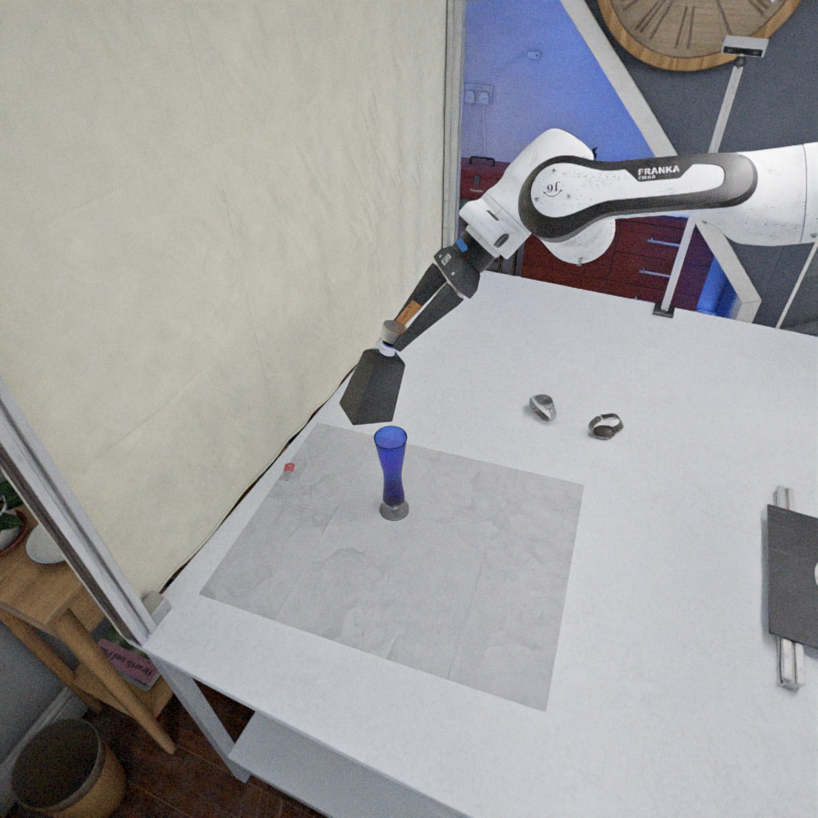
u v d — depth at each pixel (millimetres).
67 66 625
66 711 1556
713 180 611
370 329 1547
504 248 796
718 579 1026
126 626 901
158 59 732
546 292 1808
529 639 949
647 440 1300
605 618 975
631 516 1138
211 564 1070
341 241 1295
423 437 1320
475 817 760
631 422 1346
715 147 1387
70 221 679
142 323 825
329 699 881
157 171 782
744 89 1741
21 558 1110
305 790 1281
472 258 816
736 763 800
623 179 639
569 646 939
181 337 912
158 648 946
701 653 924
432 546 1093
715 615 974
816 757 801
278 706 874
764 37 1580
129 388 834
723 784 780
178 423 952
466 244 814
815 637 901
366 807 1254
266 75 923
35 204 636
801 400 1396
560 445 1293
